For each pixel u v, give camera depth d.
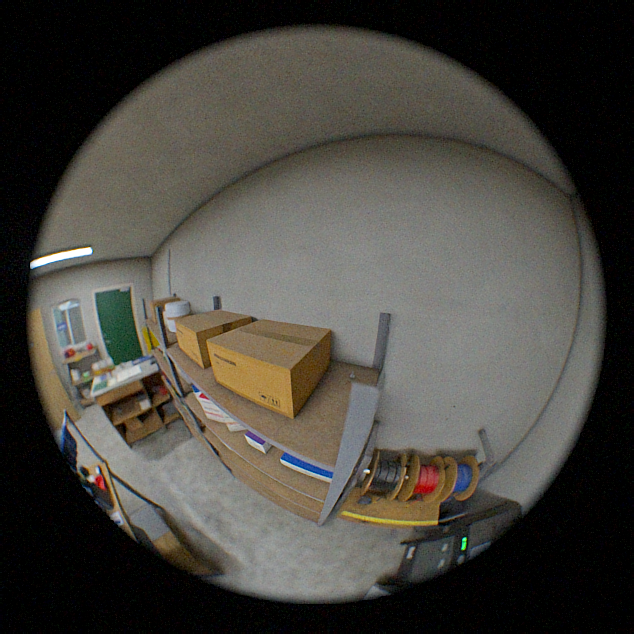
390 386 0.591
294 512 0.668
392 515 0.339
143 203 0.552
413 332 0.518
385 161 0.411
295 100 0.218
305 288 0.675
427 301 0.477
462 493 0.204
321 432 0.318
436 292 0.457
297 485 0.373
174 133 0.189
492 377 0.373
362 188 0.483
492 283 0.343
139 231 0.940
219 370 0.439
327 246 0.597
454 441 0.467
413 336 0.521
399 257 0.492
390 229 0.483
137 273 1.925
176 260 1.318
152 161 0.264
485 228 0.311
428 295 0.472
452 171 0.303
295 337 0.500
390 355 0.571
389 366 0.580
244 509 0.646
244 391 0.409
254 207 0.713
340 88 0.158
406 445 0.595
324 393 0.466
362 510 0.417
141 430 0.935
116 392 0.713
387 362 0.581
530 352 0.258
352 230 0.542
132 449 0.625
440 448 0.506
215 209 0.868
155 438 1.015
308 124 0.353
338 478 0.233
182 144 0.276
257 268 0.772
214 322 0.623
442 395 0.491
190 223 1.071
